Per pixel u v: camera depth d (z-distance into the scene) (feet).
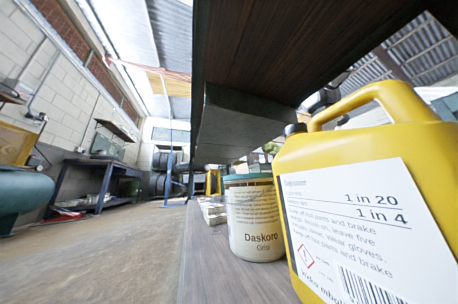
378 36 1.277
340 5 1.043
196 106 2.219
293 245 0.536
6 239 2.868
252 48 1.333
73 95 5.765
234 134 2.387
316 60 1.510
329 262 0.387
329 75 1.722
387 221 0.274
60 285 1.302
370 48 1.332
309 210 0.462
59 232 3.163
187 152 15.389
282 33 1.215
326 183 0.404
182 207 6.023
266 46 1.322
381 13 1.110
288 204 0.571
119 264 1.614
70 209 5.159
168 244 2.109
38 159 3.846
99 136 7.363
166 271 1.422
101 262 1.686
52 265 1.684
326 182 0.404
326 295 0.393
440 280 0.214
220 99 1.572
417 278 0.235
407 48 9.718
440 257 0.216
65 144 5.509
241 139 2.675
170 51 8.462
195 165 7.199
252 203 0.852
